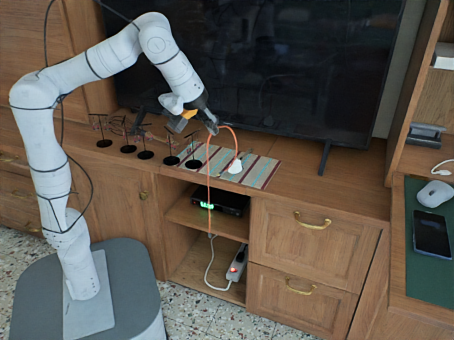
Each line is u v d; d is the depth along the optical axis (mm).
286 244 1136
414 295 671
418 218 846
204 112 903
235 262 1552
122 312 1152
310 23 1002
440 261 743
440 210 884
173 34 1181
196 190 1407
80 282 1133
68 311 1143
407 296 670
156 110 1373
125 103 1415
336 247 1065
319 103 1111
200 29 1136
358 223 990
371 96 1040
